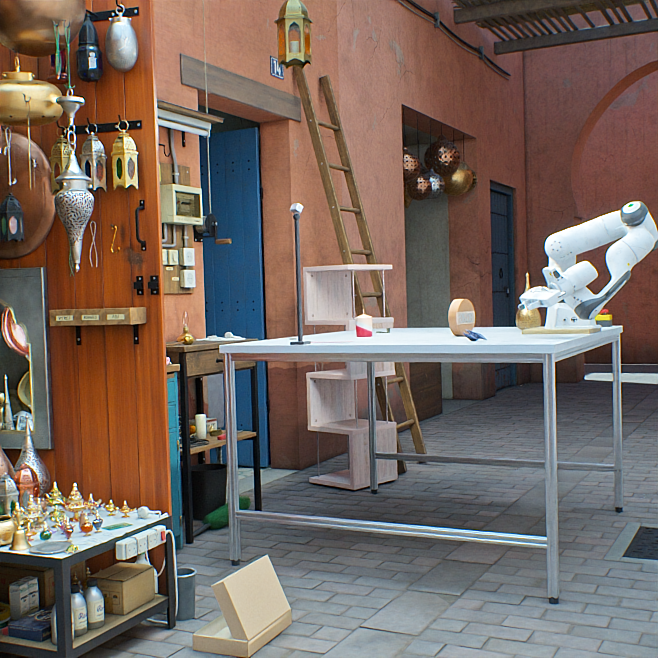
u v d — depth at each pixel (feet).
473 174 27.902
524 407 27.074
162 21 14.380
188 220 14.369
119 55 9.701
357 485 16.172
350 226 20.474
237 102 16.318
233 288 18.615
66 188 8.995
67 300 10.421
